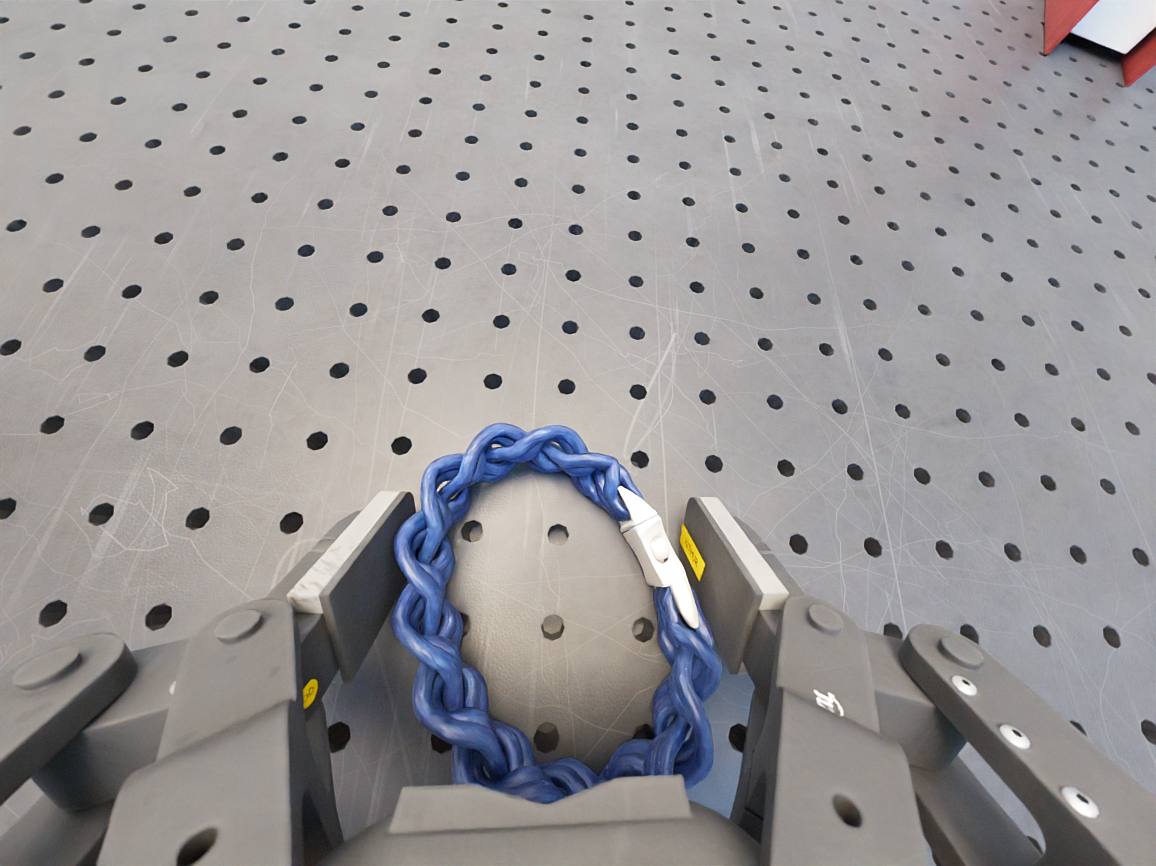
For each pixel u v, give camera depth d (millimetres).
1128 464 137
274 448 110
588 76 193
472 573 103
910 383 141
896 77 224
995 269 169
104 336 117
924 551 117
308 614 61
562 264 146
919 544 118
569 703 94
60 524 97
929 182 189
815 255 161
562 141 172
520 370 127
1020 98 231
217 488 104
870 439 130
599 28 212
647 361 133
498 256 144
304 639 57
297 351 122
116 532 98
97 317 119
